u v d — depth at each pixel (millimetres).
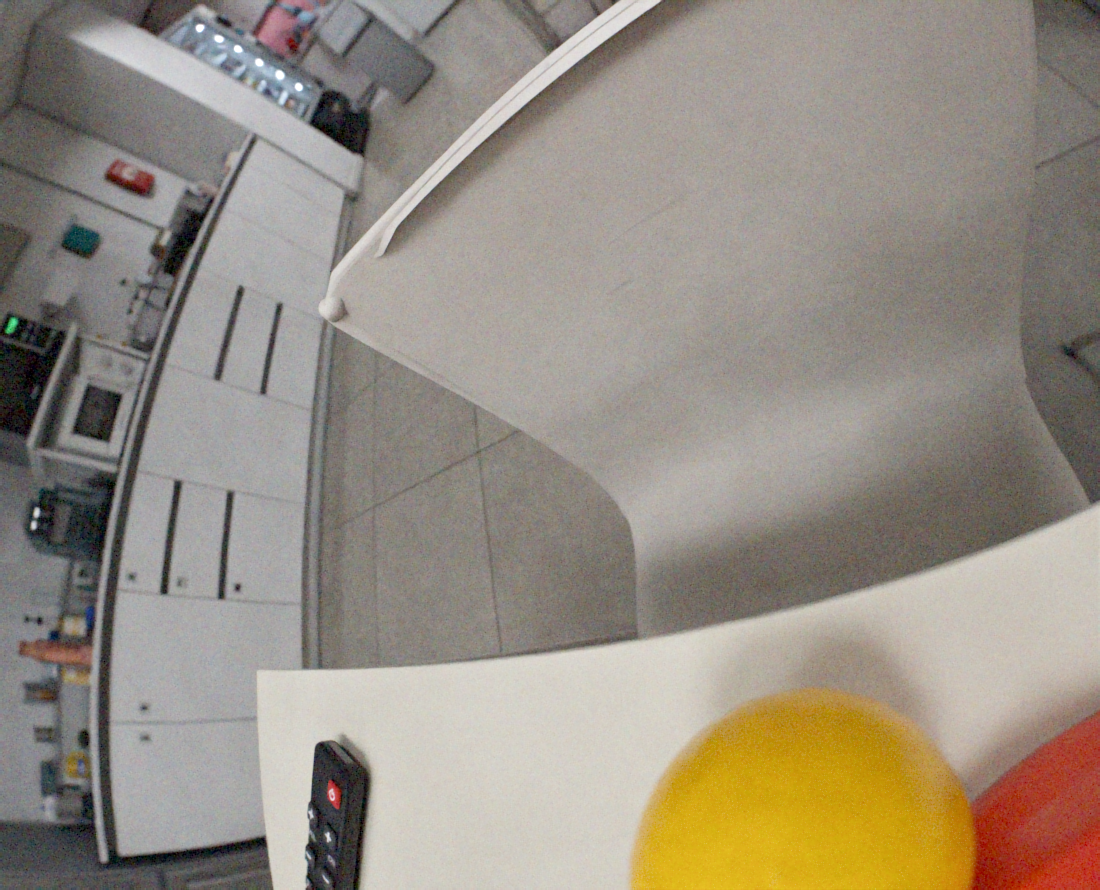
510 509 1193
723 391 361
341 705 240
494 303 248
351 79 3719
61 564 1417
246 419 1816
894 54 115
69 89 1626
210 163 2462
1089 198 411
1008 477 260
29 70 1377
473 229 206
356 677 235
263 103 2498
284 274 2249
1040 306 488
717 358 323
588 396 339
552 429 358
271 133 2474
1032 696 62
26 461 1258
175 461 1512
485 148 171
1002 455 267
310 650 1697
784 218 208
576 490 1065
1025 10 67
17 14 952
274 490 1808
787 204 199
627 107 158
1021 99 102
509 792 151
